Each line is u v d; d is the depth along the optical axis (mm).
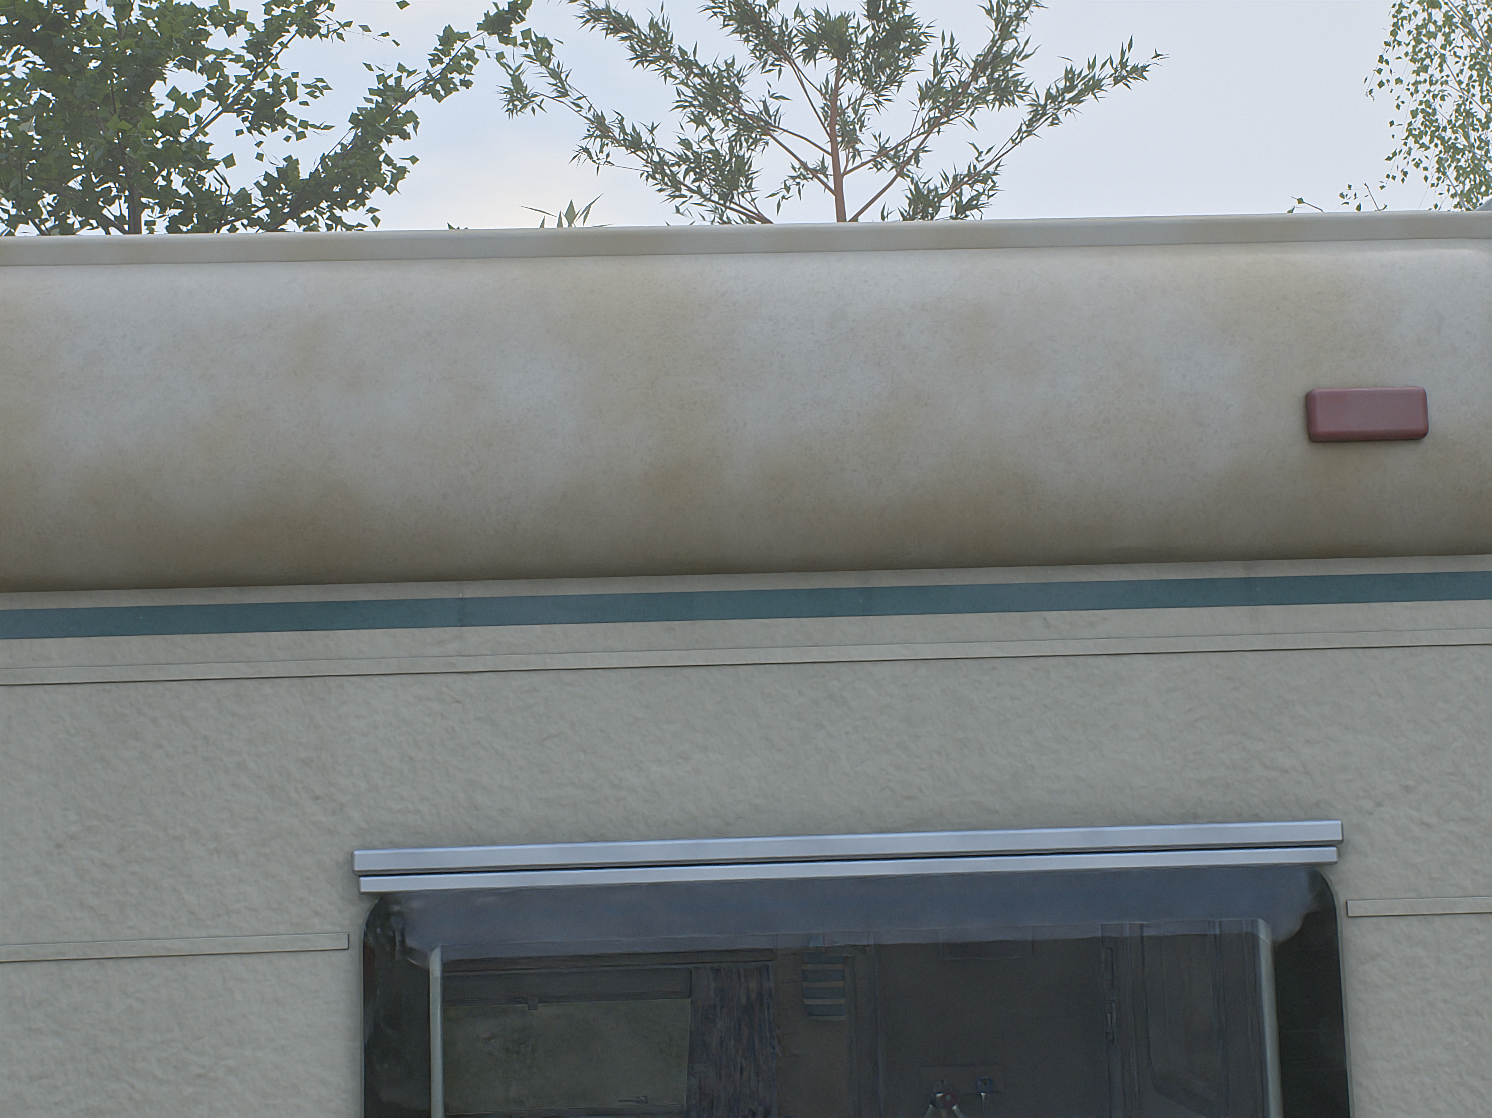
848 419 1683
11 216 26642
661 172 29715
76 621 1709
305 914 1691
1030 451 1688
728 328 1699
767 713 1724
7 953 1676
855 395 1686
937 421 1686
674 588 1732
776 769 1719
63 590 1711
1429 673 1749
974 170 31454
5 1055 1669
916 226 1763
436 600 1723
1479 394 1706
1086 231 1767
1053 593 1744
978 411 1688
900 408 1686
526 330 1693
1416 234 1778
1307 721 1740
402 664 1714
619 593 1730
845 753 1722
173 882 1690
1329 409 1687
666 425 1677
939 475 1687
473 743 1711
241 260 1736
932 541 1709
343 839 1699
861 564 1730
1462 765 1741
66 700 1703
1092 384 1695
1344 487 1703
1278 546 1733
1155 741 1734
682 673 1725
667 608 1730
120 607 1712
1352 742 1740
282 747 1705
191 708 1706
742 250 1754
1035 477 1690
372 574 1709
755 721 1722
